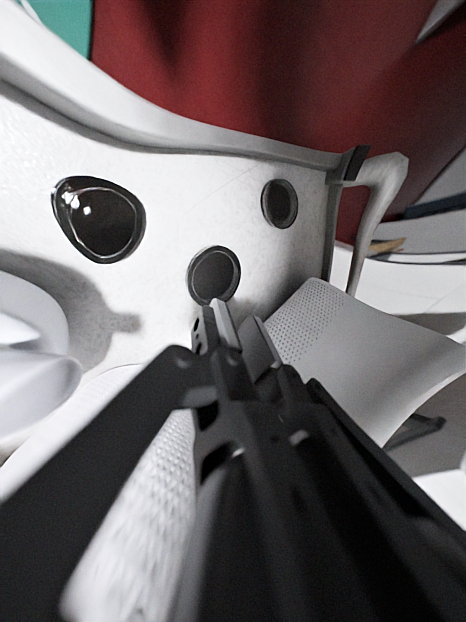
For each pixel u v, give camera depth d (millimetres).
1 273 75
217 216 140
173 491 78
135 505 74
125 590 65
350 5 855
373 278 712
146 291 137
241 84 708
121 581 65
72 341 116
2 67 69
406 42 1089
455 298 571
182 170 109
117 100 74
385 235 1634
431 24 1087
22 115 76
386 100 1192
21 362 53
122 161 90
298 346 156
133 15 548
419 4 1041
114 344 138
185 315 164
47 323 71
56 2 498
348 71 960
